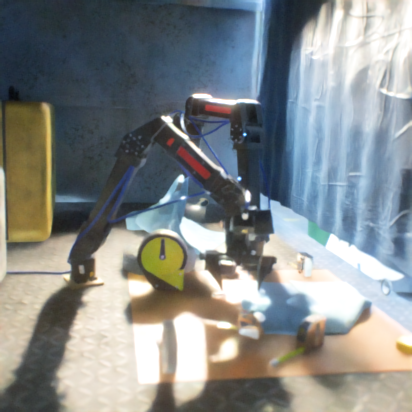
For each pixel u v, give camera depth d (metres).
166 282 1.224
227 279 1.334
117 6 2.185
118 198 1.179
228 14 2.267
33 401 0.757
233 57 2.306
